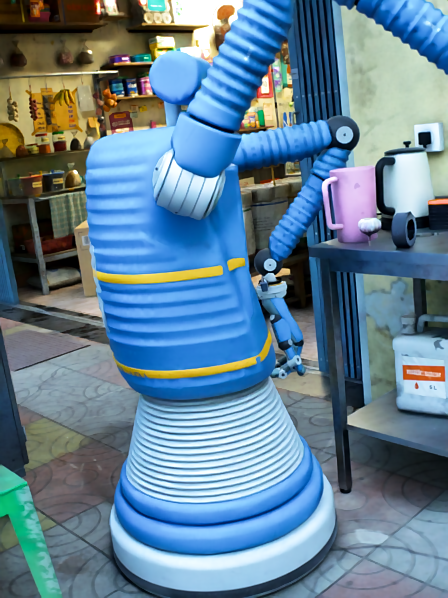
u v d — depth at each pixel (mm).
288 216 1925
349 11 2171
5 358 1952
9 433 1976
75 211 5376
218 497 1560
